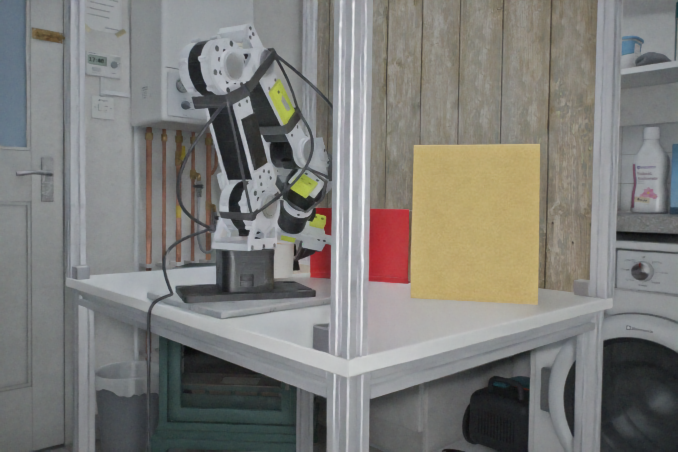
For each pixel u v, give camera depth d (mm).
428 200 1021
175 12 2164
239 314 839
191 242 2501
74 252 1221
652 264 1460
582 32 1100
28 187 2120
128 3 2341
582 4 1099
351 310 618
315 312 882
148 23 2216
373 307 931
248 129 921
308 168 1109
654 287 1458
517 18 1197
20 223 2118
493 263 994
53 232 2182
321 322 810
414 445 2119
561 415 1597
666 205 1874
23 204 2114
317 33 1645
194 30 2218
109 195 2317
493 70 1239
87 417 1245
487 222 998
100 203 2295
